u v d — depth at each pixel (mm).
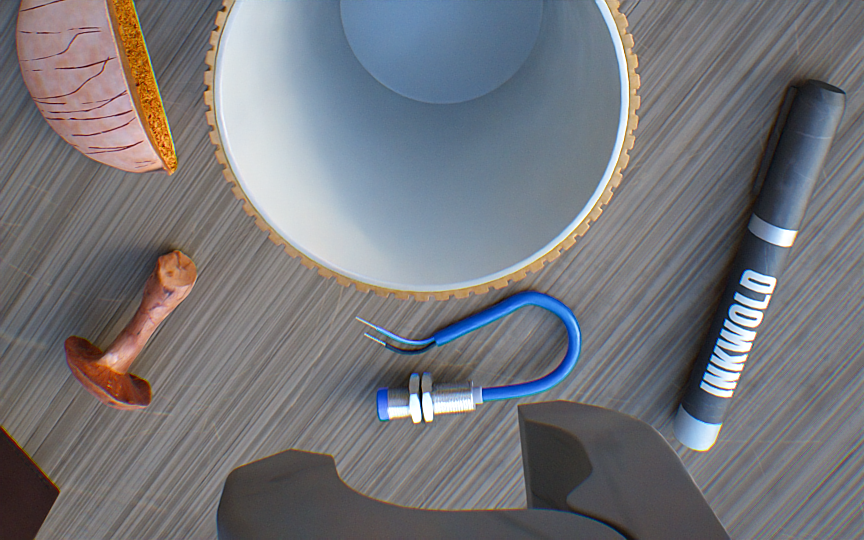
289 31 292
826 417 377
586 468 200
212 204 367
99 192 368
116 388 353
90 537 398
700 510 170
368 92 340
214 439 387
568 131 279
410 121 337
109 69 332
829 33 347
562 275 368
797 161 340
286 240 249
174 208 368
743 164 358
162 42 355
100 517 396
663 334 372
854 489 383
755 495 384
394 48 350
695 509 170
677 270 366
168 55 356
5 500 368
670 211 362
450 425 382
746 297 351
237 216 368
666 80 352
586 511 174
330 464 213
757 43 349
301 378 380
